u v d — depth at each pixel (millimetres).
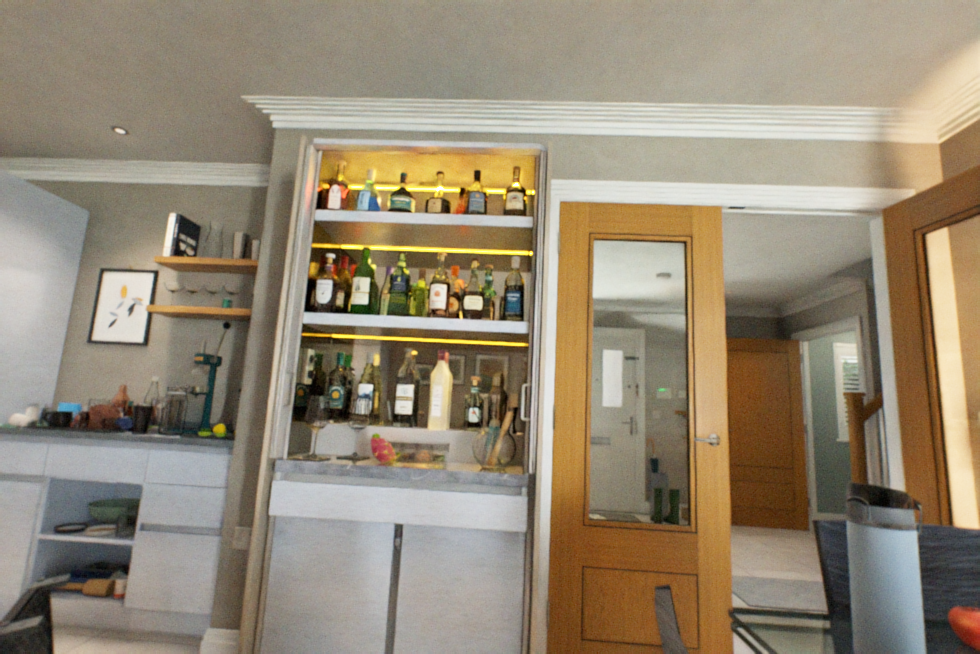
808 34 1759
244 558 2069
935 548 1063
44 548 2343
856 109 2146
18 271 2669
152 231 3054
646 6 1677
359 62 2029
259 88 2235
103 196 3110
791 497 5282
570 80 2069
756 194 2204
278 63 2062
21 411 2720
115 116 2528
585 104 2213
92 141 2796
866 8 1637
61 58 2104
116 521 2537
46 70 2189
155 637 2214
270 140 2680
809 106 2153
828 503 5614
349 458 1875
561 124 2302
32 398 2779
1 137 2806
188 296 2972
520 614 1668
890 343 2136
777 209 2234
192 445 2375
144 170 3072
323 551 1732
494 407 2013
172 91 2292
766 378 5507
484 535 1715
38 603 1388
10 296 2632
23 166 3109
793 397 5448
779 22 1713
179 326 2944
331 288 1930
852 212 2223
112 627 2261
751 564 3881
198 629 2242
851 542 725
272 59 2039
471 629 1667
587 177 2276
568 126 2301
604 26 1773
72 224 2981
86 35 1959
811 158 2240
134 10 1817
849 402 4306
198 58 2057
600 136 2307
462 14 1753
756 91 2074
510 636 1658
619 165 2279
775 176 2234
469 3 1704
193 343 2922
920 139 2217
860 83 1993
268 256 2288
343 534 1738
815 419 5772
